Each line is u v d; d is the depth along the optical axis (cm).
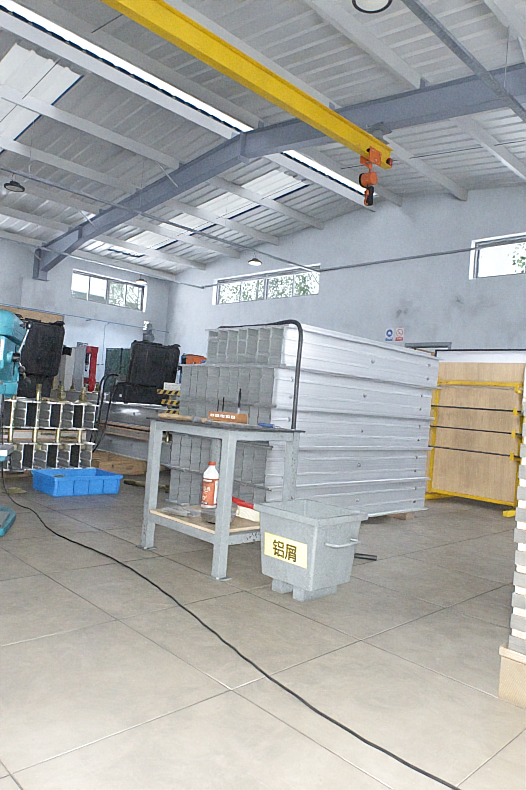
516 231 1062.7
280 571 202.3
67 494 354.6
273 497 286.5
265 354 298.4
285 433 236.0
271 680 139.3
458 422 461.5
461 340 1125.5
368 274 1292.3
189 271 1767.1
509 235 1075.6
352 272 1324.4
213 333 328.0
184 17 552.1
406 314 1216.5
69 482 354.9
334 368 312.3
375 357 337.9
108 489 373.8
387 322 1248.7
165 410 485.2
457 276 1140.0
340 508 214.9
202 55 570.5
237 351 308.0
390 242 1256.3
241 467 305.3
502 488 435.6
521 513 140.1
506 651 139.9
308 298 1415.0
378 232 1280.4
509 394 432.6
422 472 384.2
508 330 1061.6
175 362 558.7
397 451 362.1
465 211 1136.7
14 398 390.5
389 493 358.1
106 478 371.5
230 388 308.0
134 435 505.4
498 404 438.6
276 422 286.2
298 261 1446.6
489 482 442.8
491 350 962.9
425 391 382.7
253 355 304.4
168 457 478.0
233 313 1609.5
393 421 357.7
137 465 465.0
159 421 247.5
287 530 199.6
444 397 470.1
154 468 249.8
